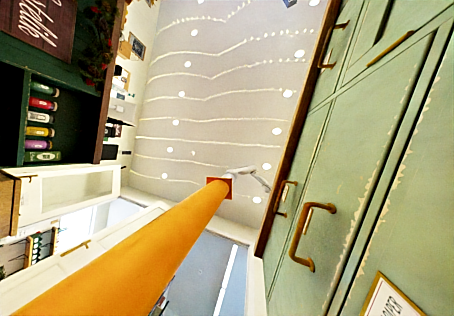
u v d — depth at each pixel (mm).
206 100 2230
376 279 102
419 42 121
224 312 2175
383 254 103
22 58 495
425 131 98
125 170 2779
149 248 142
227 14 2083
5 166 519
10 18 450
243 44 2005
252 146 1981
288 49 1798
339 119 214
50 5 517
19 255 1969
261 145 1937
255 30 1942
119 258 124
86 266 118
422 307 77
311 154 282
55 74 580
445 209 79
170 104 2486
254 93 1960
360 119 168
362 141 155
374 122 146
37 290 781
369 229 120
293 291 209
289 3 1327
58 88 664
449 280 71
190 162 2355
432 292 75
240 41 2020
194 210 241
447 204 78
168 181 2529
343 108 211
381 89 148
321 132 265
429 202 86
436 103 97
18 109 528
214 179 503
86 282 101
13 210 569
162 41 2529
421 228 86
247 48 1985
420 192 92
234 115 2069
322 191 206
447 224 76
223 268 2170
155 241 153
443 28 106
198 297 2340
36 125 629
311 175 255
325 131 252
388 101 136
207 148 2237
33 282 807
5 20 443
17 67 490
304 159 312
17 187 563
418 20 128
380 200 117
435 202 83
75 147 787
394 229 101
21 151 547
